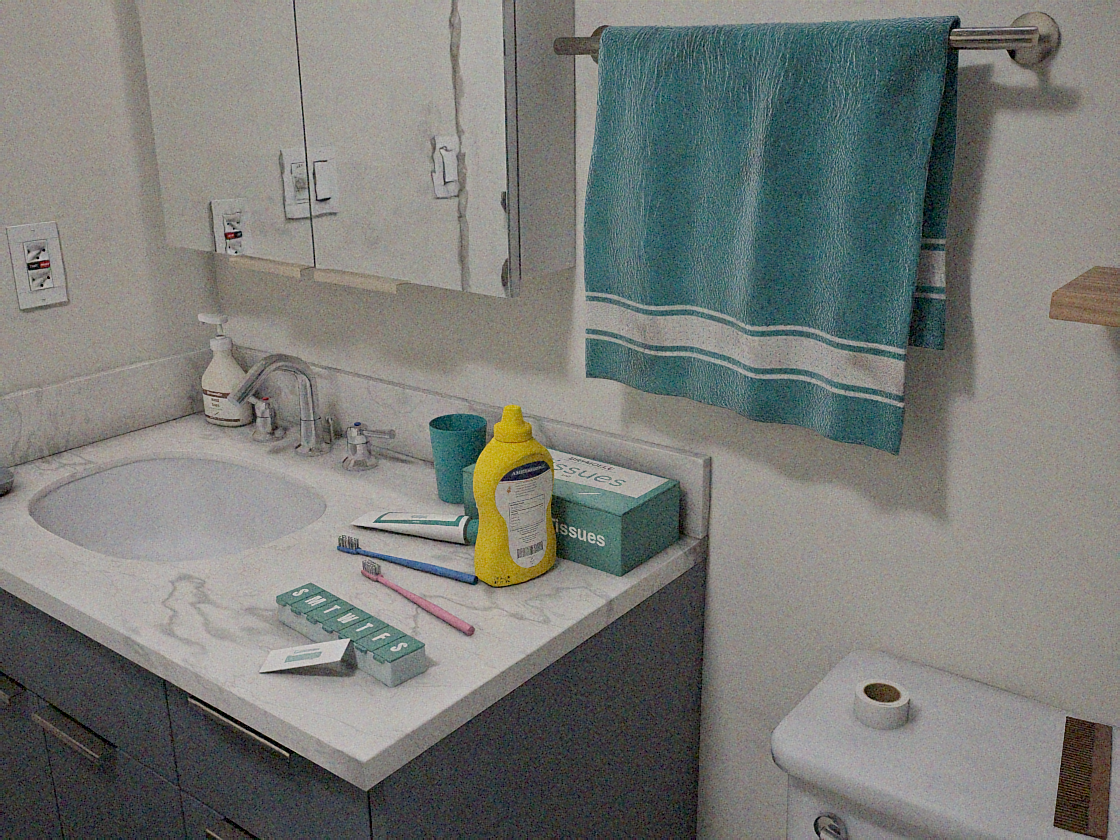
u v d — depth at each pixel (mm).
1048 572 1055
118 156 1597
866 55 952
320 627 1046
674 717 1312
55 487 1485
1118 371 971
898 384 1013
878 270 1002
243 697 973
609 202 1164
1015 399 1032
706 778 1394
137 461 1581
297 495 1492
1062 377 1001
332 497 1413
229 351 1675
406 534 1301
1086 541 1026
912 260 978
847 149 984
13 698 1356
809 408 1087
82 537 1524
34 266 1519
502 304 1401
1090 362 983
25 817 1436
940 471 1096
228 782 1070
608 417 1341
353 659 1017
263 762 1018
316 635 1055
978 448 1066
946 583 1123
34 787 1389
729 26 1034
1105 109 924
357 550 1248
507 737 1038
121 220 1619
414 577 1193
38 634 1259
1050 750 1002
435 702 961
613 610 1149
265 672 1010
